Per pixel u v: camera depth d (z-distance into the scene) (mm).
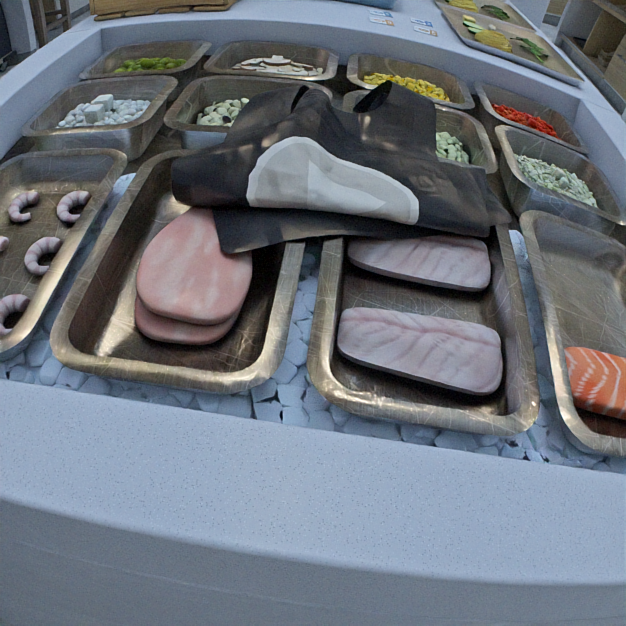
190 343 404
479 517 260
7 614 777
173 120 535
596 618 303
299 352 412
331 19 678
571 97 635
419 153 507
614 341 431
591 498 265
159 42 704
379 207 417
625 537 251
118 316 423
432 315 432
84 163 499
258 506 261
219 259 418
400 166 450
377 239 448
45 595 482
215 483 267
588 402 377
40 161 499
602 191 552
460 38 702
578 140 607
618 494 265
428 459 277
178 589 335
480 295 446
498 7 984
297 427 285
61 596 461
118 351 404
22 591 503
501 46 661
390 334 393
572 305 451
